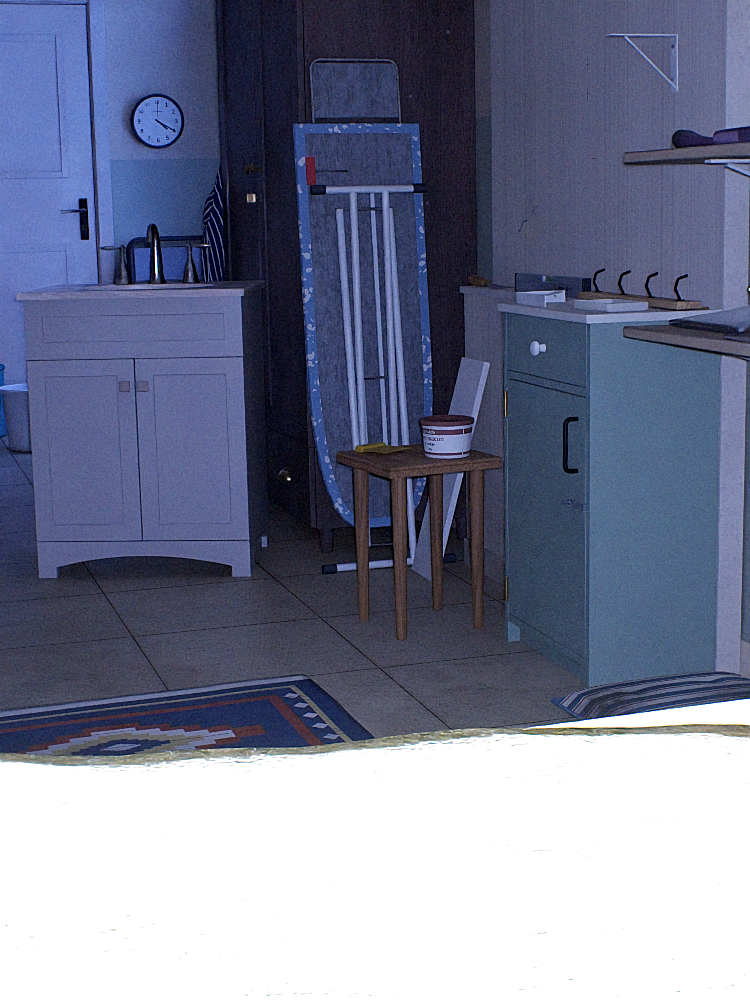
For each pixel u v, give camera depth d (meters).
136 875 0.268
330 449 4.570
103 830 0.283
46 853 0.273
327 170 4.503
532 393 3.524
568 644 3.439
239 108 5.232
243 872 0.268
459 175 4.693
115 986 0.228
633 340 3.253
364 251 4.569
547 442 3.466
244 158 5.217
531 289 4.020
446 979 0.231
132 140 7.664
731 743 0.325
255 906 0.257
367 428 4.601
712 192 3.303
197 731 3.150
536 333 3.478
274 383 5.054
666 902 0.252
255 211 5.093
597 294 3.610
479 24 4.609
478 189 4.715
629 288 3.696
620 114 3.671
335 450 4.575
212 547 4.491
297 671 3.567
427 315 4.638
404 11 4.560
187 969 0.234
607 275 3.800
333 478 4.577
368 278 4.577
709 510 3.375
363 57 4.546
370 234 4.572
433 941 0.243
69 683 3.509
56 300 4.387
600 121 3.772
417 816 0.291
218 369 4.398
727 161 2.885
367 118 4.579
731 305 3.304
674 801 0.295
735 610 3.430
